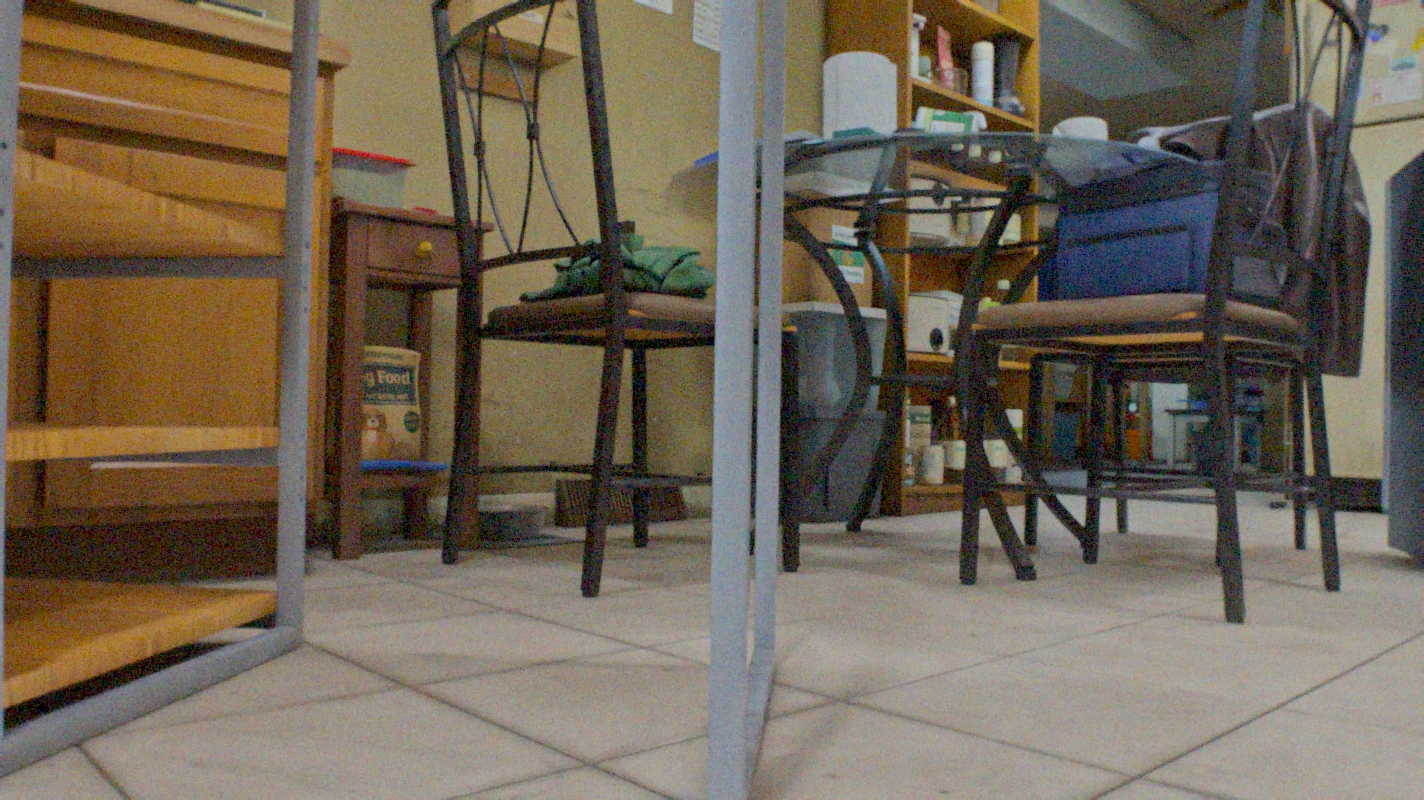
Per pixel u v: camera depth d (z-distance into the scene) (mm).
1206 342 1526
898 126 3089
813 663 1219
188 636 1049
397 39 2340
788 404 1926
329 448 2127
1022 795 794
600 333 2071
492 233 2508
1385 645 1344
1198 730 965
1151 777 835
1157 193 1784
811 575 1901
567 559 2046
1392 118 3322
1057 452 7642
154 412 1569
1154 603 1654
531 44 2443
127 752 842
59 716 844
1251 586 1838
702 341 2095
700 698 1058
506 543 2243
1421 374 2066
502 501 2518
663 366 2867
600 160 1634
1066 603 1646
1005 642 1349
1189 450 7925
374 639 1295
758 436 1173
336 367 1984
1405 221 2179
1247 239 1747
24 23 1439
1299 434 2370
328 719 954
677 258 1832
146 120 1550
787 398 1928
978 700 1066
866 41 3182
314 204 1726
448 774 818
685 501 2906
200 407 1614
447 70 1931
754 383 3101
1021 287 2327
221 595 1202
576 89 2669
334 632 1329
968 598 1681
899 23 3093
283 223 1694
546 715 987
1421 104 3255
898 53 3094
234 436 1134
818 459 2208
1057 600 1673
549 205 2617
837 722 983
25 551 1527
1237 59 5334
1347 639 1382
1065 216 1943
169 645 1017
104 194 912
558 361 2637
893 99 2230
